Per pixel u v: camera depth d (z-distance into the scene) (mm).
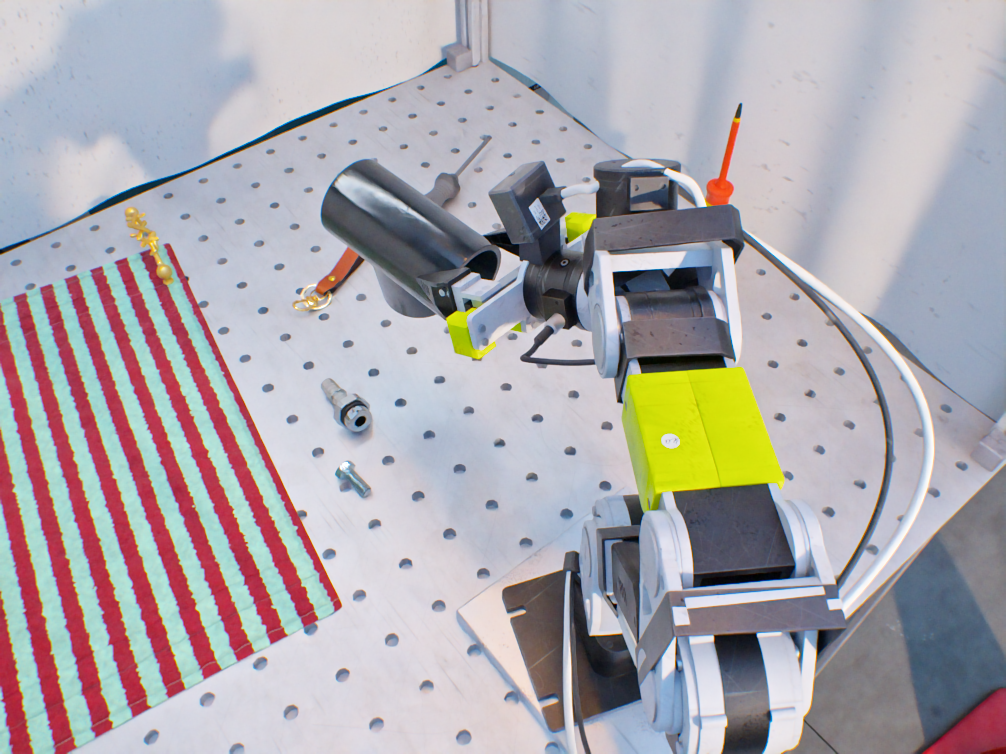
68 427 873
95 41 966
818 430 883
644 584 436
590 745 669
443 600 763
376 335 959
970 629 1641
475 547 796
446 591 768
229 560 782
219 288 1003
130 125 1058
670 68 1031
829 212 942
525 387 915
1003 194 768
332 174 1137
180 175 1220
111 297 989
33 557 781
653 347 477
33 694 702
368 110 1229
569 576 683
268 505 819
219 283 1008
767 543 401
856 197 900
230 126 1145
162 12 987
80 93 996
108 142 1057
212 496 824
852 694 1561
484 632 727
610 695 685
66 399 896
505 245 699
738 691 401
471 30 1257
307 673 720
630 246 503
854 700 1554
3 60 909
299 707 702
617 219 516
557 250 618
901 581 1704
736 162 1012
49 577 769
